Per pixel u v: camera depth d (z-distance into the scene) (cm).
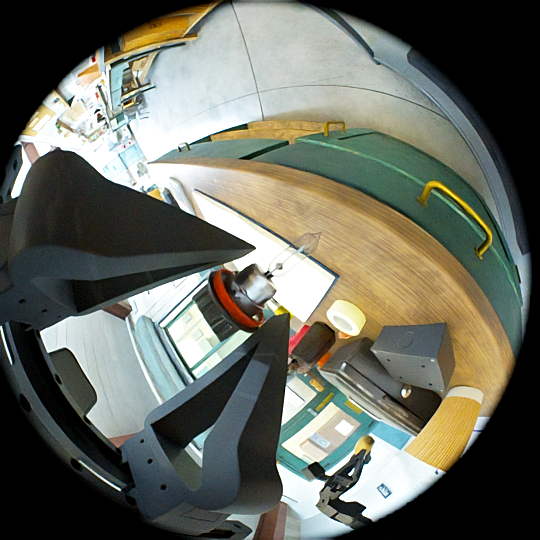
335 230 12.1
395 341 10.7
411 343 8.6
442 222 8.3
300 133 42.7
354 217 9.6
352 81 24.5
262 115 78.6
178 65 44.7
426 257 6.3
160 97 104.5
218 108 91.6
